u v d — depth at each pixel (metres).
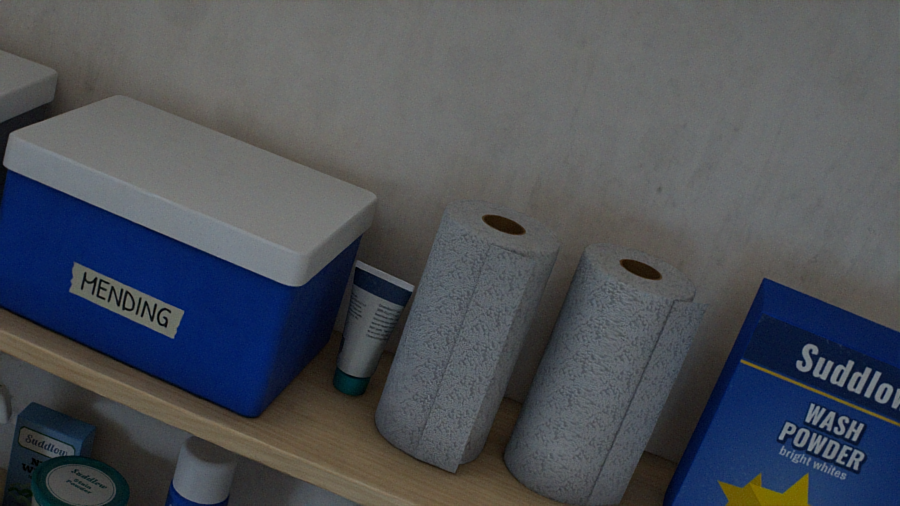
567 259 1.241
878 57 1.113
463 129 1.222
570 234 1.232
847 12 1.107
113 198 1.056
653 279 1.088
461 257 1.060
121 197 1.054
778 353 1.040
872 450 1.042
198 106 1.276
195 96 1.273
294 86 1.246
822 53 1.123
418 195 1.254
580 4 1.159
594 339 1.077
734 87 1.152
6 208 1.094
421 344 1.099
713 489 1.092
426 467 1.119
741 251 1.199
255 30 1.237
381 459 1.107
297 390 1.174
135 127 1.186
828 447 1.052
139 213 1.054
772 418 1.058
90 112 1.185
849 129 1.140
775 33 1.128
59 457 1.332
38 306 1.116
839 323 1.069
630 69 1.168
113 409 1.418
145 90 1.283
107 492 1.306
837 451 1.050
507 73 1.195
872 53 1.113
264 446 1.069
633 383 1.089
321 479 1.067
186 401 1.091
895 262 1.168
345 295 1.306
